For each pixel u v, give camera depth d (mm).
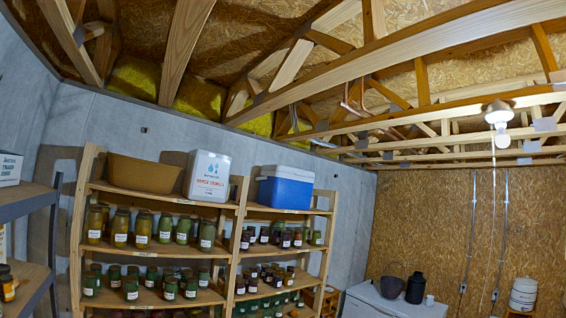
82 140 877
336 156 2316
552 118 592
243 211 1126
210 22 888
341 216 2205
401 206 2353
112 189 729
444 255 1775
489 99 577
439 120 1536
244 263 1461
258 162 1616
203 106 1394
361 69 595
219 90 1518
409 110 858
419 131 1735
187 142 1287
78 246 602
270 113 1775
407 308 1541
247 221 1490
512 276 1162
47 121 740
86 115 894
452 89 1089
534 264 1032
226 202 1186
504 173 1485
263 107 1034
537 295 903
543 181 1152
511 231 1304
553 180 1072
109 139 980
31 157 641
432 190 2088
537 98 442
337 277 2118
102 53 872
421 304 1591
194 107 1362
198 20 460
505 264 1255
